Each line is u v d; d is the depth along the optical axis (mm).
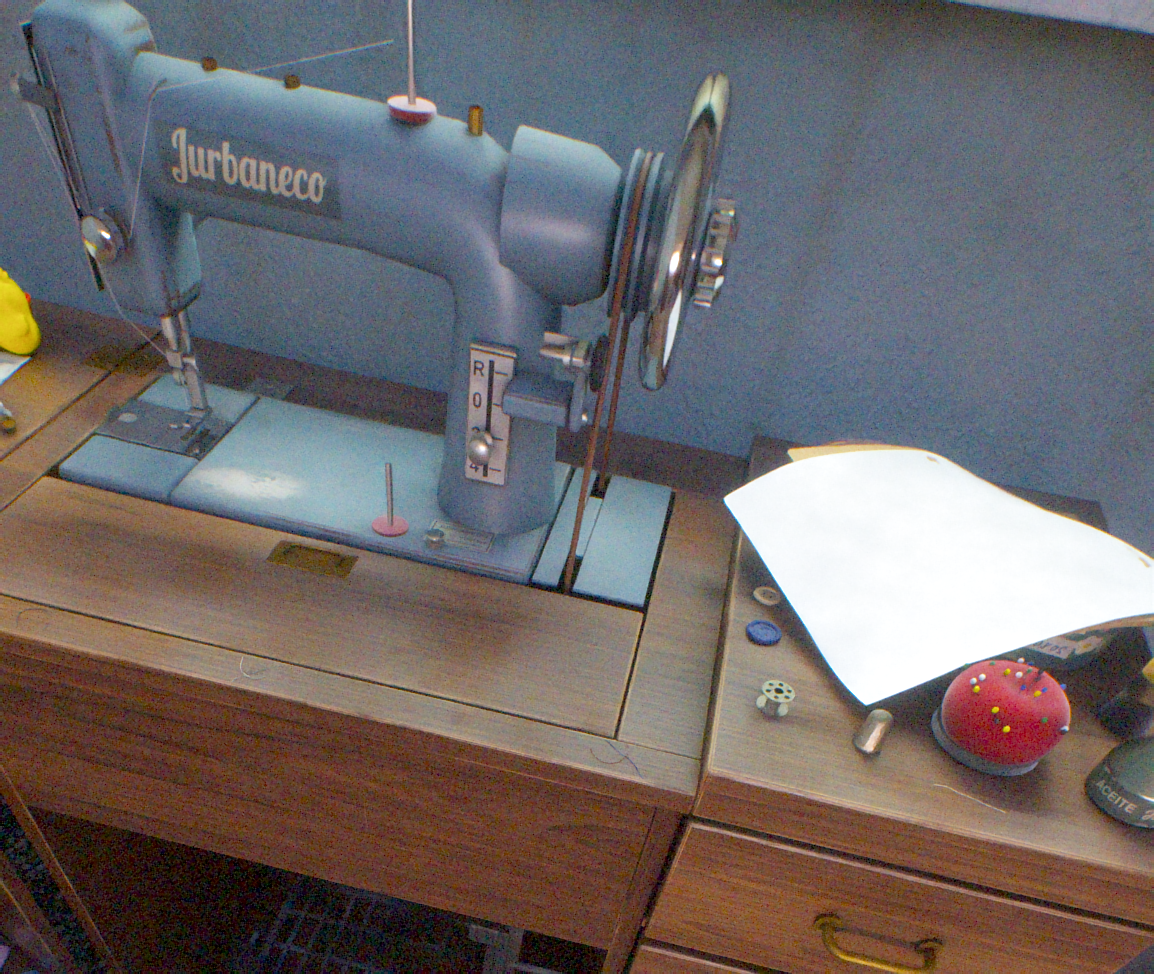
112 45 459
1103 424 694
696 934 585
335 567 568
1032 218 610
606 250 471
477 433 532
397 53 618
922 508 551
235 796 612
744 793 467
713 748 471
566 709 508
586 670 531
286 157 470
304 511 594
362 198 475
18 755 634
